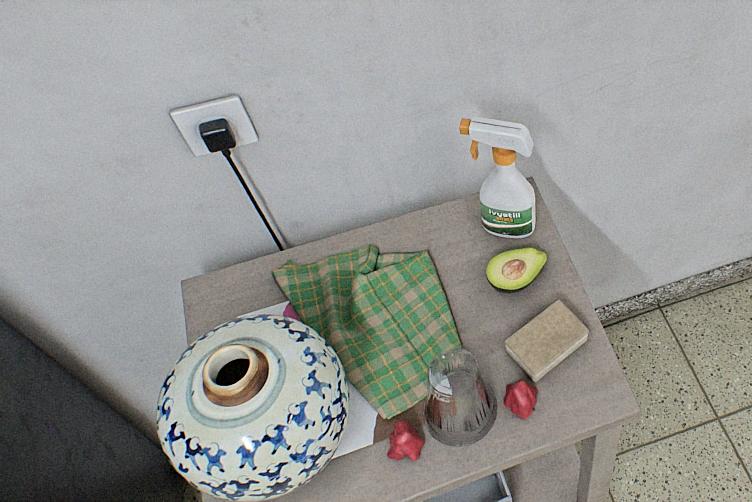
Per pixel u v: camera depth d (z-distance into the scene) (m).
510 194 1.092
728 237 1.818
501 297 1.114
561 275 1.134
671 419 1.770
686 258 1.826
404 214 1.320
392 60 1.054
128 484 1.393
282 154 1.116
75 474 1.219
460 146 1.236
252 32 0.947
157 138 1.021
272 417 0.816
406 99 1.117
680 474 1.699
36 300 1.175
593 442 1.109
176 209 1.128
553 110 1.249
